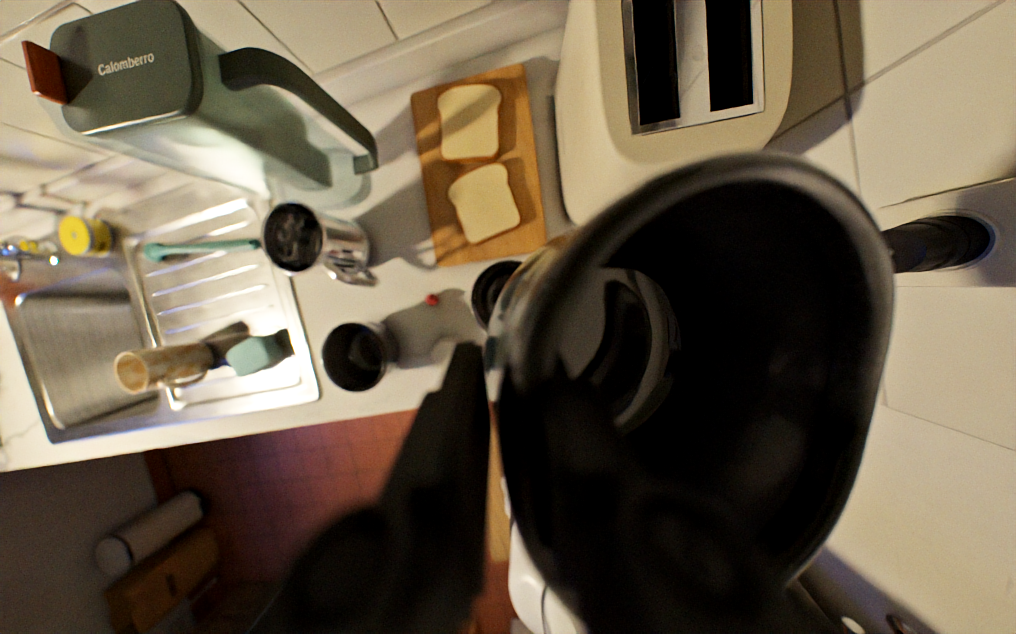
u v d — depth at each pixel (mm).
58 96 211
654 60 229
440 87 392
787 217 63
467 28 352
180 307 527
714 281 96
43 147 407
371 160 357
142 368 472
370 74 388
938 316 191
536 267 66
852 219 57
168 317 537
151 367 437
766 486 82
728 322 100
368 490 1574
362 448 1552
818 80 232
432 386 462
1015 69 145
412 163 429
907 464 230
